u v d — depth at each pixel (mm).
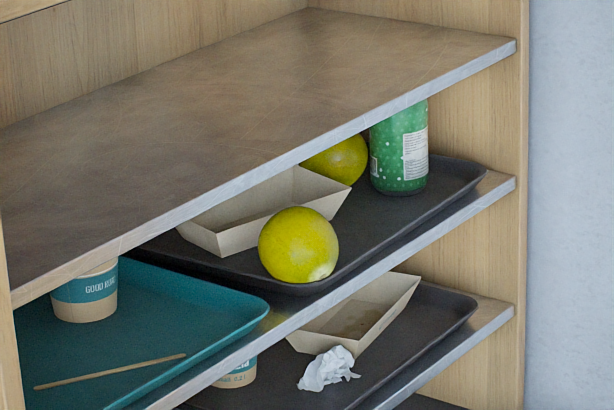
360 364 1692
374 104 1508
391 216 1655
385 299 1825
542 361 1874
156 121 1489
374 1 1802
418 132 1678
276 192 1694
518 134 1743
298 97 1538
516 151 1753
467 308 1788
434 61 1632
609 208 1747
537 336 1867
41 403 1306
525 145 1755
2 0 1072
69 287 1430
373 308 1816
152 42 1648
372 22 1783
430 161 1775
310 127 1453
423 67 1614
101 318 1453
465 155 1797
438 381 1934
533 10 1722
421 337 1745
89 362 1373
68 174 1366
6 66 1483
